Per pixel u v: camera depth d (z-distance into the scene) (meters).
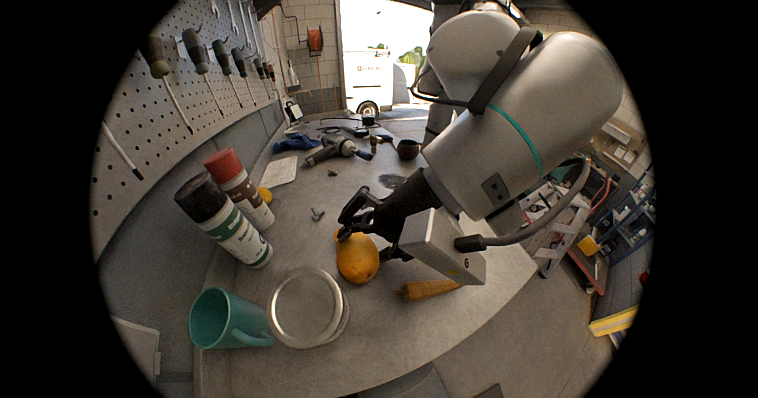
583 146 1.270
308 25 1.252
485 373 0.535
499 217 0.111
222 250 0.215
